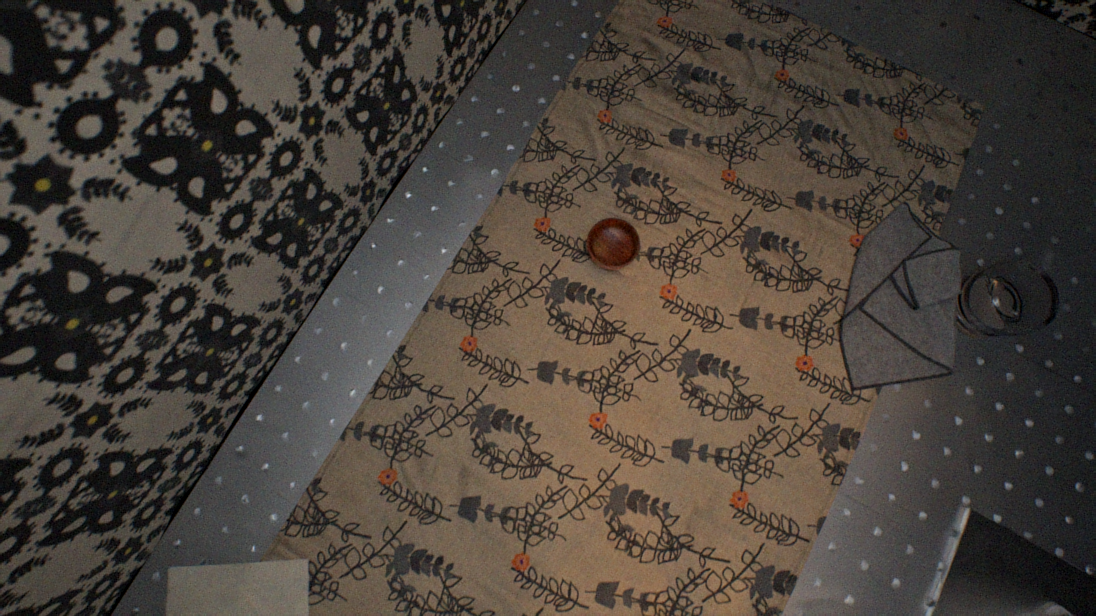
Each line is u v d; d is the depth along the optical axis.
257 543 0.714
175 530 0.718
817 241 0.807
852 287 0.776
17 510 0.472
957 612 0.677
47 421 0.461
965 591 0.683
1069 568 0.688
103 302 0.453
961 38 0.898
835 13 0.910
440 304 0.790
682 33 0.900
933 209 0.821
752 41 0.895
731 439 0.741
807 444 0.739
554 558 0.707
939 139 0.850
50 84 0.333
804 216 0.814
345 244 0.790
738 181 0.829
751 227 0.816
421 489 0.729
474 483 0.730
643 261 0.804
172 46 0.393
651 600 0.693
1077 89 0.874
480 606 0.693
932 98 0.868
